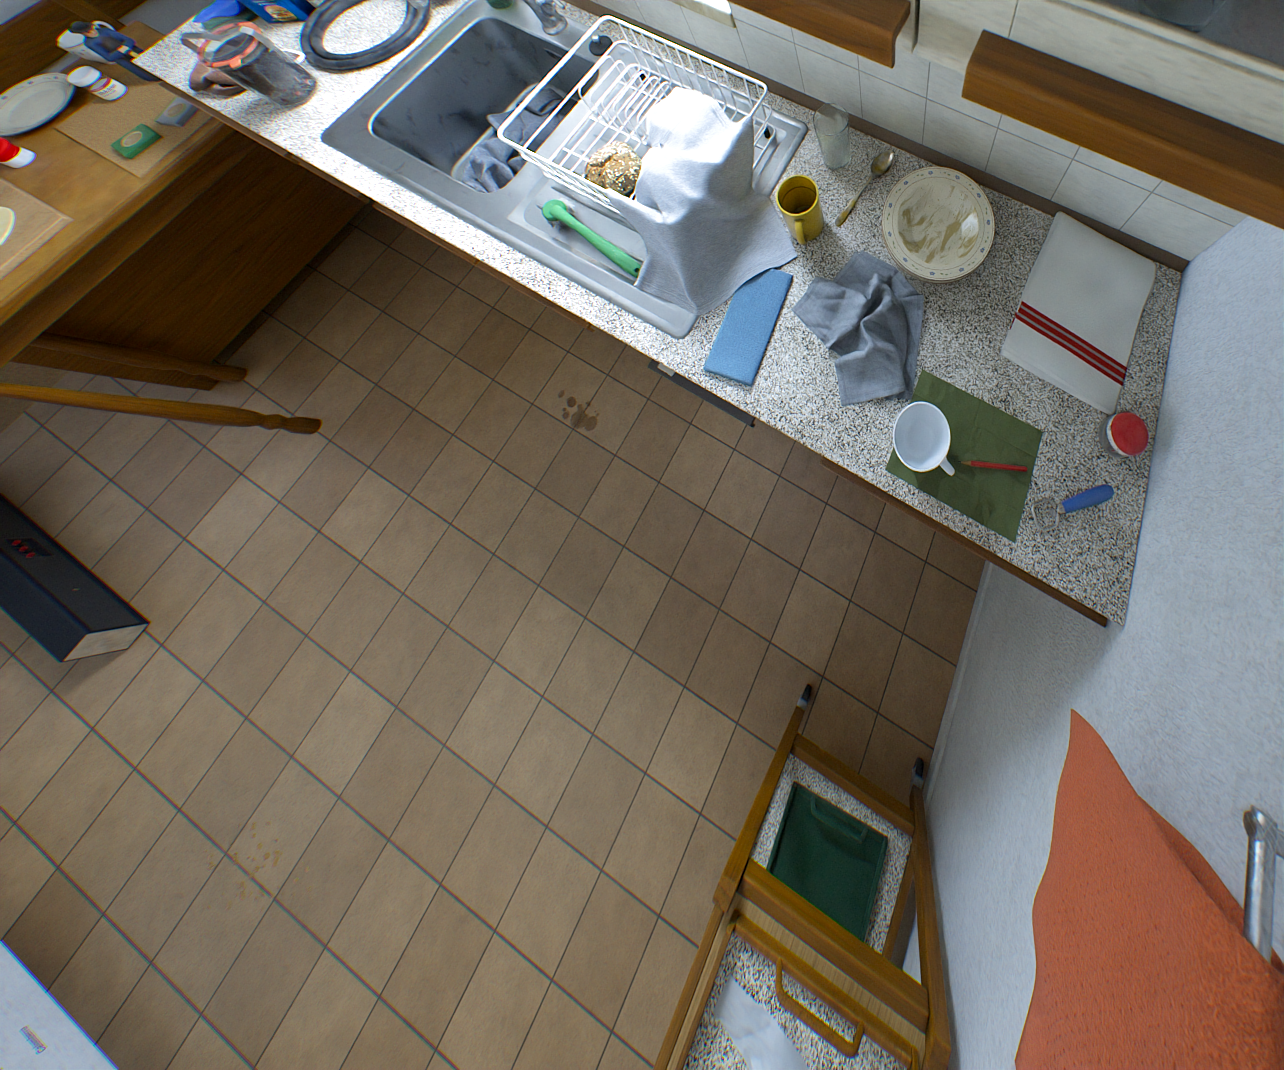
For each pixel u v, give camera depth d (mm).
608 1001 1103
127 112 1130
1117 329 806
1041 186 863
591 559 1445
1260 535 474
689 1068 642
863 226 876
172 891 1152
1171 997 311
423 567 1425
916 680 1353
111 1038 1062
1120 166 741
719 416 1619
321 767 1246
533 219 867
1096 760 480
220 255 1520
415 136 1014
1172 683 521
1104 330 804
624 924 1152
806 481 1547
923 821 1076
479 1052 1069
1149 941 346
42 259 986
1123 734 571
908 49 340
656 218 725
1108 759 457
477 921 1147
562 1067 1064
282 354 1658
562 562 1440
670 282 823
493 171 1021
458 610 1386
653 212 730
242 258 1568
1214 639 485
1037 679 852
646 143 886
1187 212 753
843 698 1332
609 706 1311
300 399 1601
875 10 303
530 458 1550
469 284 1778
